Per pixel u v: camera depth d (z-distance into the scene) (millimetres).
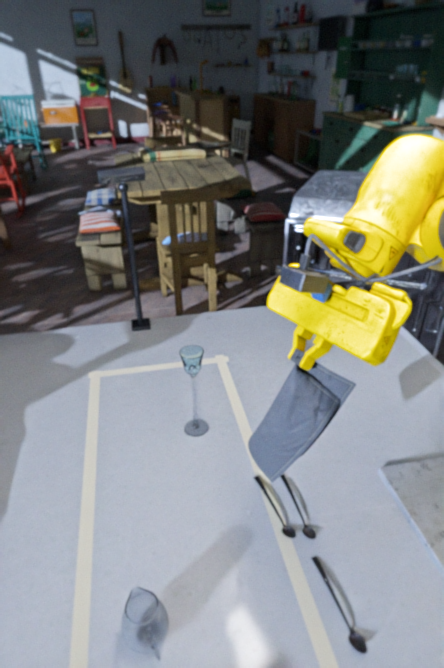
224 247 4159
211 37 8630
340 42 5674
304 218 1988
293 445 625
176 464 977
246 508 880
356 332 527
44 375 1257
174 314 3101
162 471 961
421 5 4094
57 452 1012
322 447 1012
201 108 6639
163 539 826
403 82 4526
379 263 544
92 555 802
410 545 809
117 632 694
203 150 4125
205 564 784
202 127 6776
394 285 1993
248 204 3525
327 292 560
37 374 1262
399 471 928
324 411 610
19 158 5668
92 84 8536
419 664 652
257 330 1444
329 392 615
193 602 730
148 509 881
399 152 541
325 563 783
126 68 8476
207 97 6528
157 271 3722
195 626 700
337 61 5807
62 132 8863
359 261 542
